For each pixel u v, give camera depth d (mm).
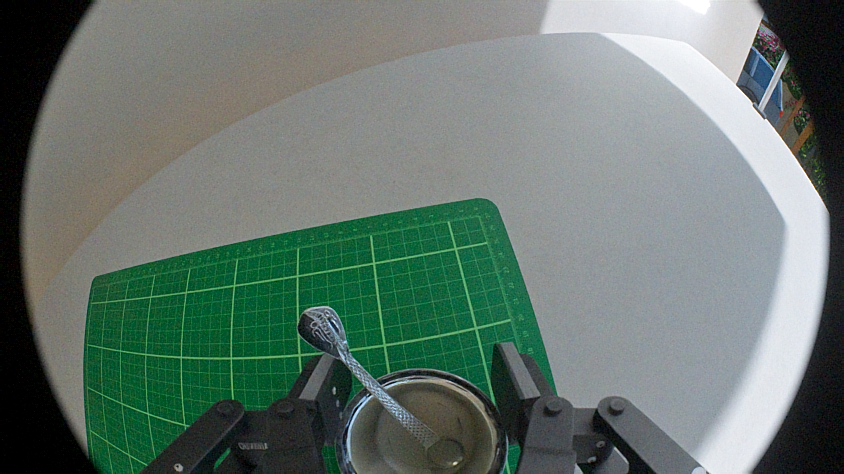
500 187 209
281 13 303
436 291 168
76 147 196
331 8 335
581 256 177
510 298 163
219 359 146
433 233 188
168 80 271
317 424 73
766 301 132
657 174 214
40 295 216
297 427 61
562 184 209
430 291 168
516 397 78
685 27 665
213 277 176
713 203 195
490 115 253
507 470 113
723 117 289
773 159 248
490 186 209
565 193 204
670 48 437
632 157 224
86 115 185
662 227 185
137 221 214
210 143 264
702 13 603
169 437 110
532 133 239
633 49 379
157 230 206
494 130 241
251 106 395
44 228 188
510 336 152
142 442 99
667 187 206
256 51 329
